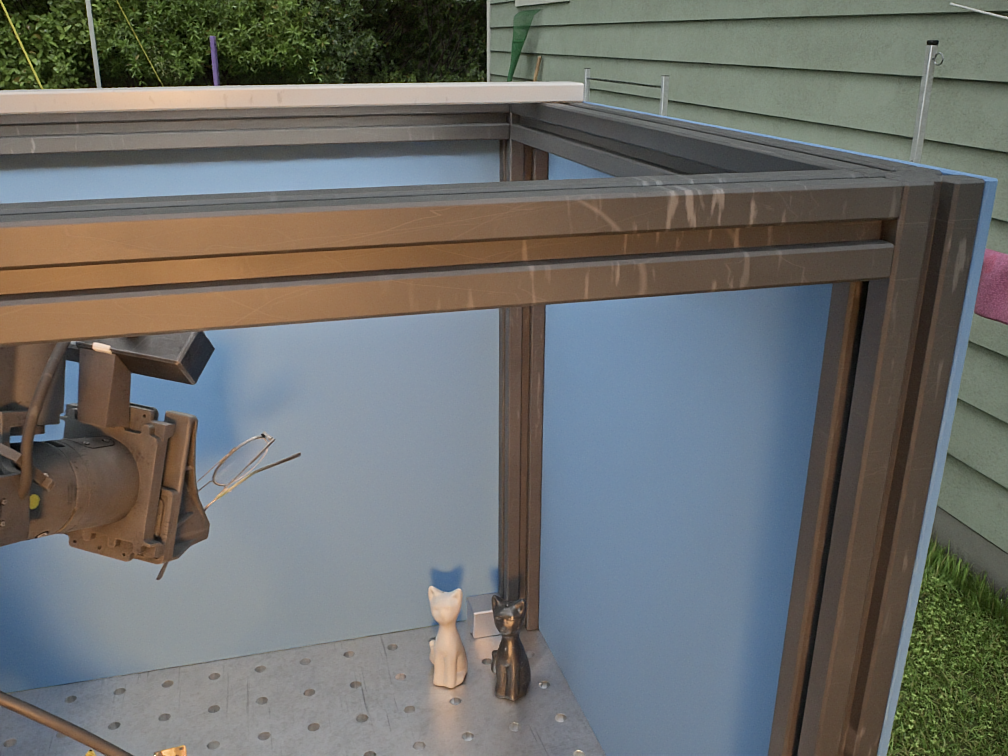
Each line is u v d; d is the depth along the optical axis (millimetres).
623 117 640
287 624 1037
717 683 644
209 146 806
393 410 983
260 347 920
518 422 984
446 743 909
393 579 1055
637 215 331
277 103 723
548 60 5539
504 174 913
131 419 591
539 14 5612
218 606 1005
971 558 2459
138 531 581
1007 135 2213
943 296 381
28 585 938
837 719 453
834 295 409
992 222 2296
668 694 730
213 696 972
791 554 536
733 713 625
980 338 2358
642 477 742
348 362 951
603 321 794
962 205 368
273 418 949
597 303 804
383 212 306
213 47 4991
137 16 6910
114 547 593
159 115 786
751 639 592
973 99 2315
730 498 602
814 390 499
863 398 396
